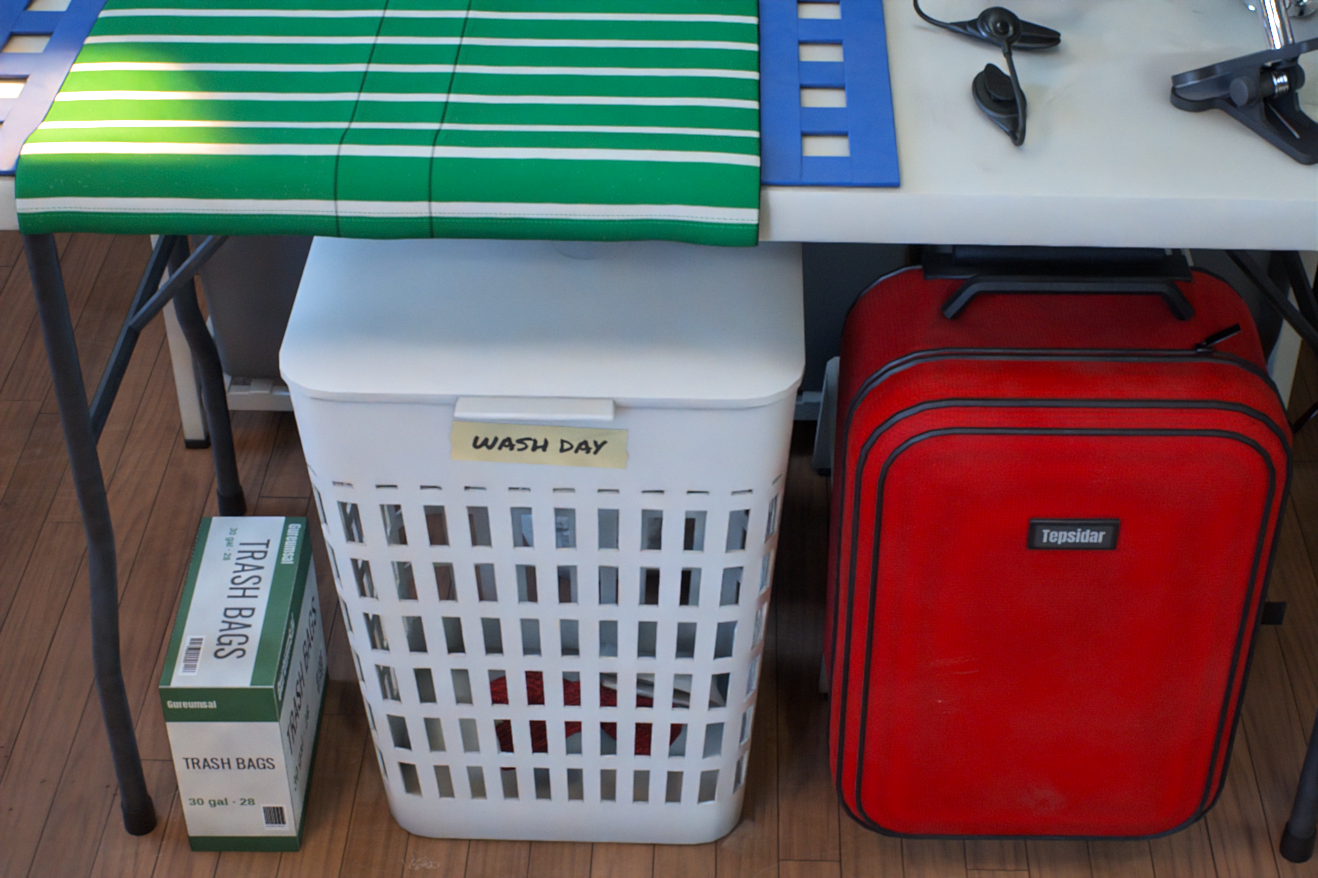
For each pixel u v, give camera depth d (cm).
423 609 183.4
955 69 166.4
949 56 168.0
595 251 180.4
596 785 197.6
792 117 159.4
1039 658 180.8
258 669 191.4
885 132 157.6
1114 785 190.1
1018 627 178.6
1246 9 174.3
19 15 173.0
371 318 172.9
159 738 214.2
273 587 199.9
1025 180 153.5
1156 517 171.6
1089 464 168.9
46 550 236.5
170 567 234.3
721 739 213.2
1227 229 152.9
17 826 205.1
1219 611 178.1
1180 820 193.6
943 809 192.6
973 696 183.8
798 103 161.0
